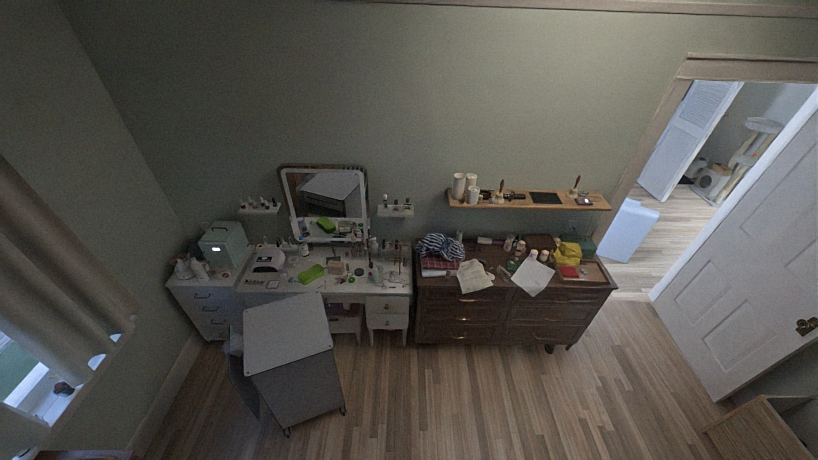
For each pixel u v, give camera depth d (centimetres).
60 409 150.9
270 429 220.5
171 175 212.8
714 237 250.1
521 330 250.0
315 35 161.7
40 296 135.8
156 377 218.0
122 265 189.8
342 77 174.6
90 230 169.9
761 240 216.1
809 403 192.8
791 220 199.3
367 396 239.1
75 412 163.6
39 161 145.4
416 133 195.6
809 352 200.6
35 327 131.4
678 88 178.3
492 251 237.9
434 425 225.6
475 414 231.9
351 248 251.6
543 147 202.3
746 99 447.0
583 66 172.1
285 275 224.9
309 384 190.9
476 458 211.3
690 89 401.8
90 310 161.1
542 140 199.2
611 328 290.8
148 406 211.5
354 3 153.3
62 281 146.8
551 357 267.5
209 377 246.2
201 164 207.8
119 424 189.7
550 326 246.4
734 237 234.3
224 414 226.8
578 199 211.9
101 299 159.1
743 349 223.2
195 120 189.1
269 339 176.3
